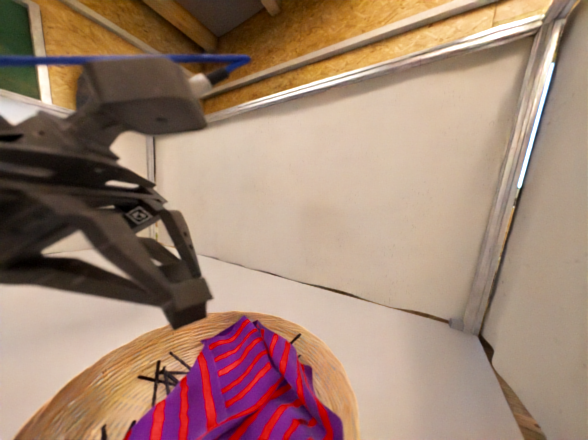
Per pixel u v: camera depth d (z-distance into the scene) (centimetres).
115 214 10.2
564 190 22.2
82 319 34.6
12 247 8.3
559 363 19.7
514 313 26.3
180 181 84.5
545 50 28.8
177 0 129.9
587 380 16.2
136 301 11.2
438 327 37.7
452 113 37.1
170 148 85.2
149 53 134.5
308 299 46.4
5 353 26.5
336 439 17.2
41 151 8.9
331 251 52.2
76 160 10.5
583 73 22.4
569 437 16.7
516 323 25.7
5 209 8.5
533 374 22.3
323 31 116.6
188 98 11.0
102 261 65.8
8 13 89.7
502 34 30.5
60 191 9.7
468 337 35.1
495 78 33.6
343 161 48.3
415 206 41.0
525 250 27.1
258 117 59.3
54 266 9.3
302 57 120.4
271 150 58.7
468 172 36.7
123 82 10.0
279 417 17.9
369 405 22.0
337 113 47.8
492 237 33.3
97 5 112.5
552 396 19.9
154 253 16.2
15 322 32.9
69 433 16.9
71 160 10.3
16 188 8.0
